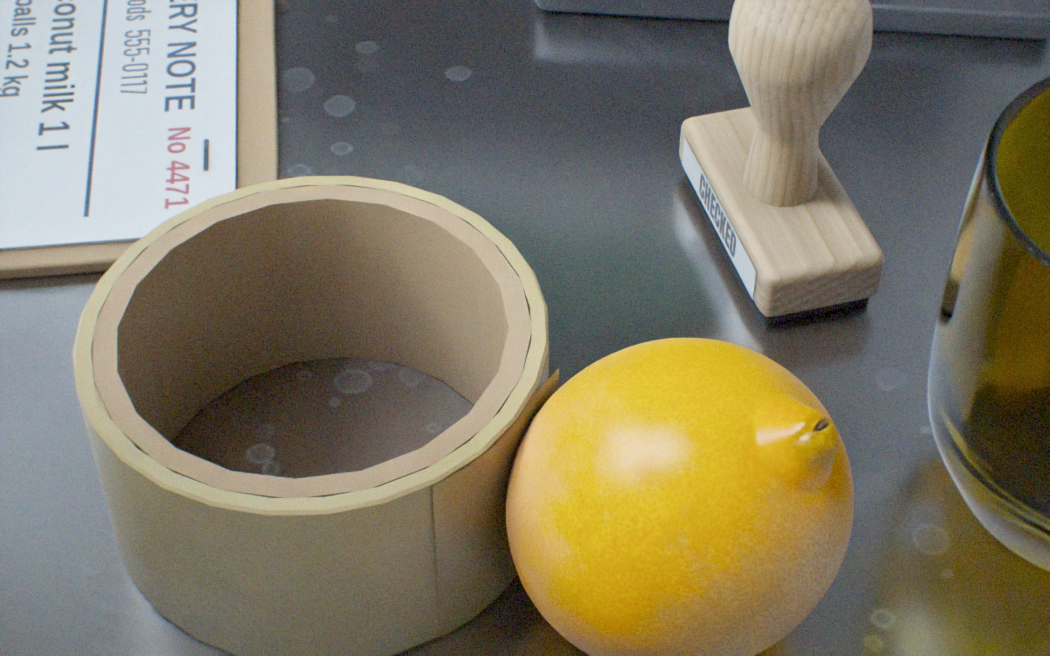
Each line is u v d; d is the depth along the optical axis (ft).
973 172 1.486
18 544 1.205
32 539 1.208
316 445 1.269
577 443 1.027
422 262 1.236
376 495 1.034
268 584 1.075
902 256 1.413
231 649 1.138
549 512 1.031
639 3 1.623
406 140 1.511
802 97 1.271
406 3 1.652
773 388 1.031
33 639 1.151
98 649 1.145
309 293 1.279
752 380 1.029
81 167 1.457
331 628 1.107
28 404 1.295
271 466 1.255
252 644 1.126
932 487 1.245
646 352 1.058
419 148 1.503
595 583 1.016
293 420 1.286
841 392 1.309
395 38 1.613
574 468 1.021
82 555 1.199
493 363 1.226
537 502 1.041
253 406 1.295
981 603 1.175
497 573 1.155
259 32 1.596
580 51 1.601
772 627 1.030
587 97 1.554
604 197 1.461
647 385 1.026
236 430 1.278
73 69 1.550
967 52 1.604
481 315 1.215
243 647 1.131
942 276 1.397
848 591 1.182
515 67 1.584
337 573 1.068
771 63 1.253
